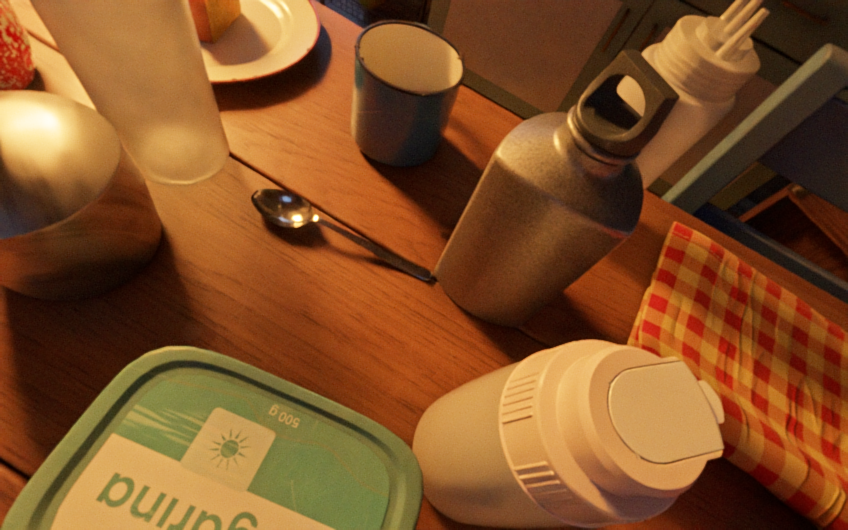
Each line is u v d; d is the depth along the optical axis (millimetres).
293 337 248
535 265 212
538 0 1087
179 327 235
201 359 170
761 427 268
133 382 160
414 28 303
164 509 144
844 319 373
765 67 964
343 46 393
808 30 883
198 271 254
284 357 241
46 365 211
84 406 206
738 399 285
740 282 350
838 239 957
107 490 143
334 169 318
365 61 306
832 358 333
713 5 927
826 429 296
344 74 374
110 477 145
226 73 322
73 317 225
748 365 309
